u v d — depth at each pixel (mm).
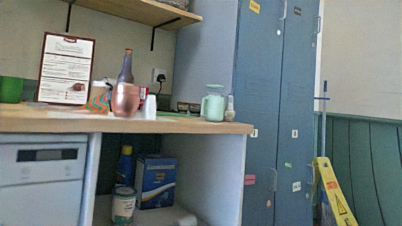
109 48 1343
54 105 967
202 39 1336
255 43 1204
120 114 731
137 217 1089
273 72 1277
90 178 669
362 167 2218
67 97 961
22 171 604
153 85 1489
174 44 1576
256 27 1209
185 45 1457
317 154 2485
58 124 599
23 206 611
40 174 628
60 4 1213
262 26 1234
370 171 2185
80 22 1262
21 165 606
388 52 2181
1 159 585
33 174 620
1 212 588
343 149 2318
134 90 738
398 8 2197
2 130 538
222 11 1237
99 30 1315
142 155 1244
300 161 1399
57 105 974
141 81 1445
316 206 2313
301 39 1423
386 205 2134
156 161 1199
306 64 1448
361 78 2274
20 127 556
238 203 983
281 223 1290
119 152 1373
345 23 2425
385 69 2176
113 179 1346
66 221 664
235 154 1022
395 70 2140
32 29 1146
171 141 1397
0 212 587
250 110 1178
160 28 1507
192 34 1414
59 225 654
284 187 1313
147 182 1174
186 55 1437
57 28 1204
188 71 1403
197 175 1192
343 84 2370
